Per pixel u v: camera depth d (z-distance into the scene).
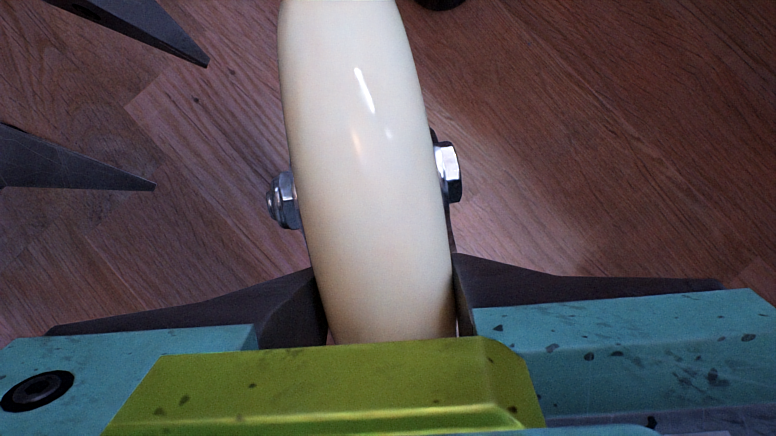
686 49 0.396
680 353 0.062
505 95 0.398
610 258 0.384
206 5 0.414
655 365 0.062
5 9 0.422
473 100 0.399
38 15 0.420
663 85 0.394
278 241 0.396
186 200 0.401
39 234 0.404
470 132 0.397
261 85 0.407
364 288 0.102
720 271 0.380
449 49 0.403
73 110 0.411
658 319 0.066
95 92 0.412
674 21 0.398
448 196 0.149
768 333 0.060
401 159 0.099
